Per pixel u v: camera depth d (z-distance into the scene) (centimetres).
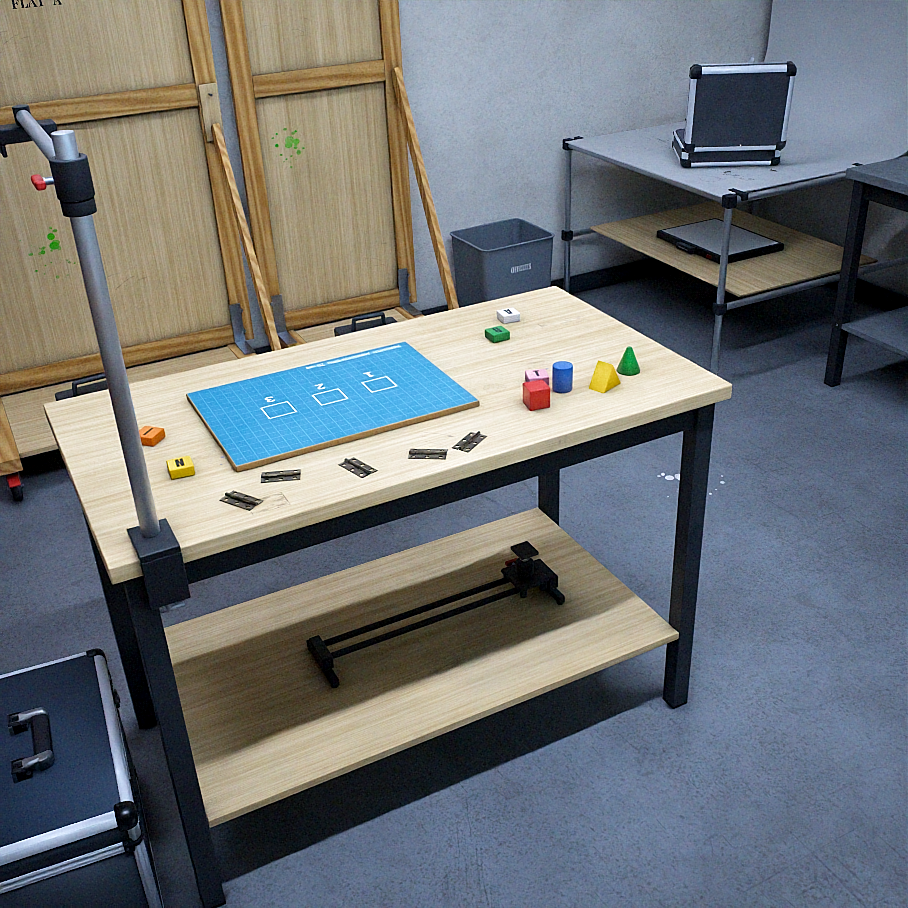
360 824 209.8
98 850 168.8
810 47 417.0
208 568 162.8
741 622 259.6
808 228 456.2
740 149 360.5
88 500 168.2
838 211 438.6
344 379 200.9
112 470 176.4
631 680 243.0
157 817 213.4
